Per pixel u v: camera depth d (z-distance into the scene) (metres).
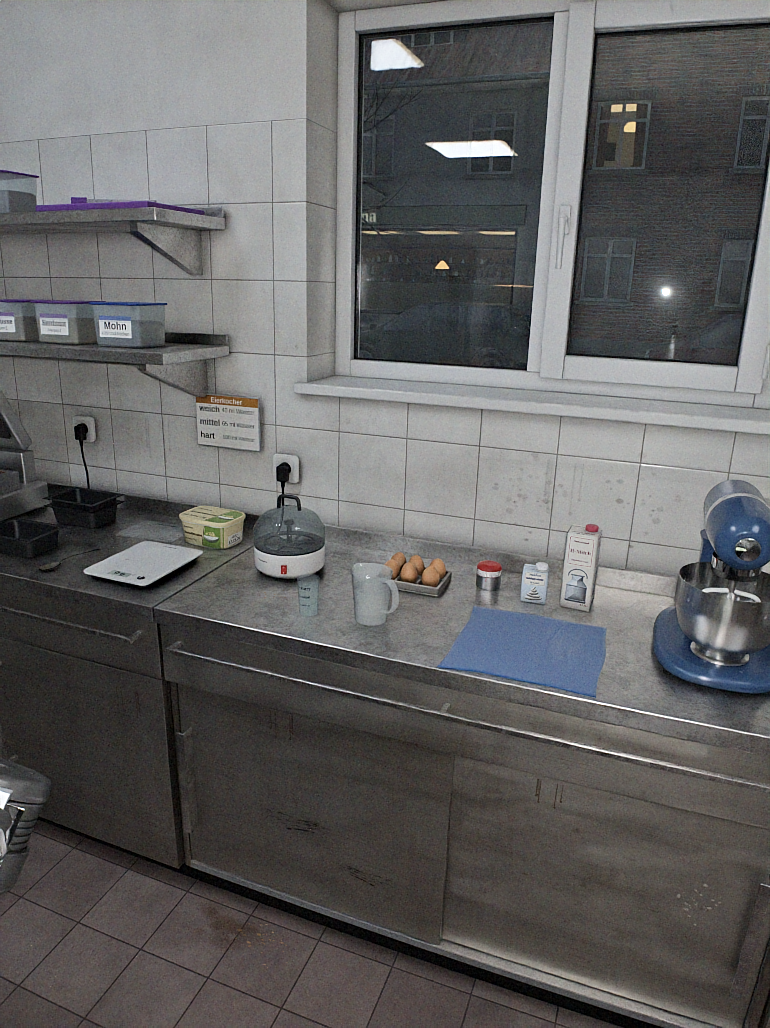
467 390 1.895
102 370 2.209
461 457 1.864
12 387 2.365
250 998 1.616
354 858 1.649
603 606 1.673
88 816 1.932
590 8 1.616
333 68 1.861
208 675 1.621
